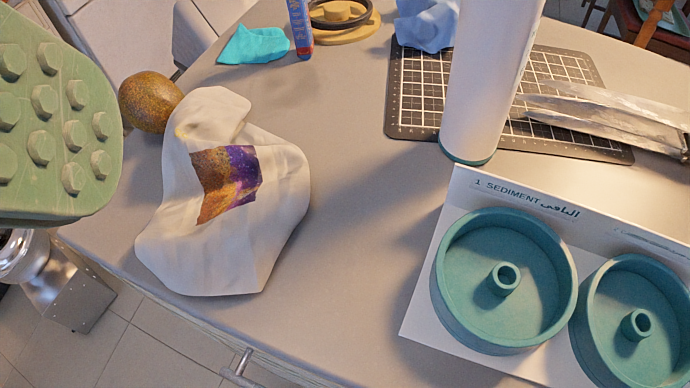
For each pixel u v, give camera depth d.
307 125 0.412
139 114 0.380
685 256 0.240
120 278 0.442
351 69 0.455
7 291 1.410
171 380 1.165
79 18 1.208
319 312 0.307
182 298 0.325
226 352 1.199
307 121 0.415
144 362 1.203
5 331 1.310
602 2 2.090
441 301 0.268
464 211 0.335
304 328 0.302
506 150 0.368
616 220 0.253
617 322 0.258
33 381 1.192
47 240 1.113
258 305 0.315
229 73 0.481
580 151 0.356
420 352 0.282
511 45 0.236
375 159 0.378
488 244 0.307
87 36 1.278
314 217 0.352
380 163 0.375
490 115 0.299
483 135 0.322
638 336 0.237
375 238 0.335
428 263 0.314
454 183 0.311
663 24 1.188
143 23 1.515
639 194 0.325
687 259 0.241
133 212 0.381
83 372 1.199
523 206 0.295
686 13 1.260
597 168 0.346
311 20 0.479
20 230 1.013
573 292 0.253
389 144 0.386
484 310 0.280
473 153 0.344
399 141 0.387
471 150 0.342
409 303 0.302
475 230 0.314
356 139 0.394
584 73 0.419
